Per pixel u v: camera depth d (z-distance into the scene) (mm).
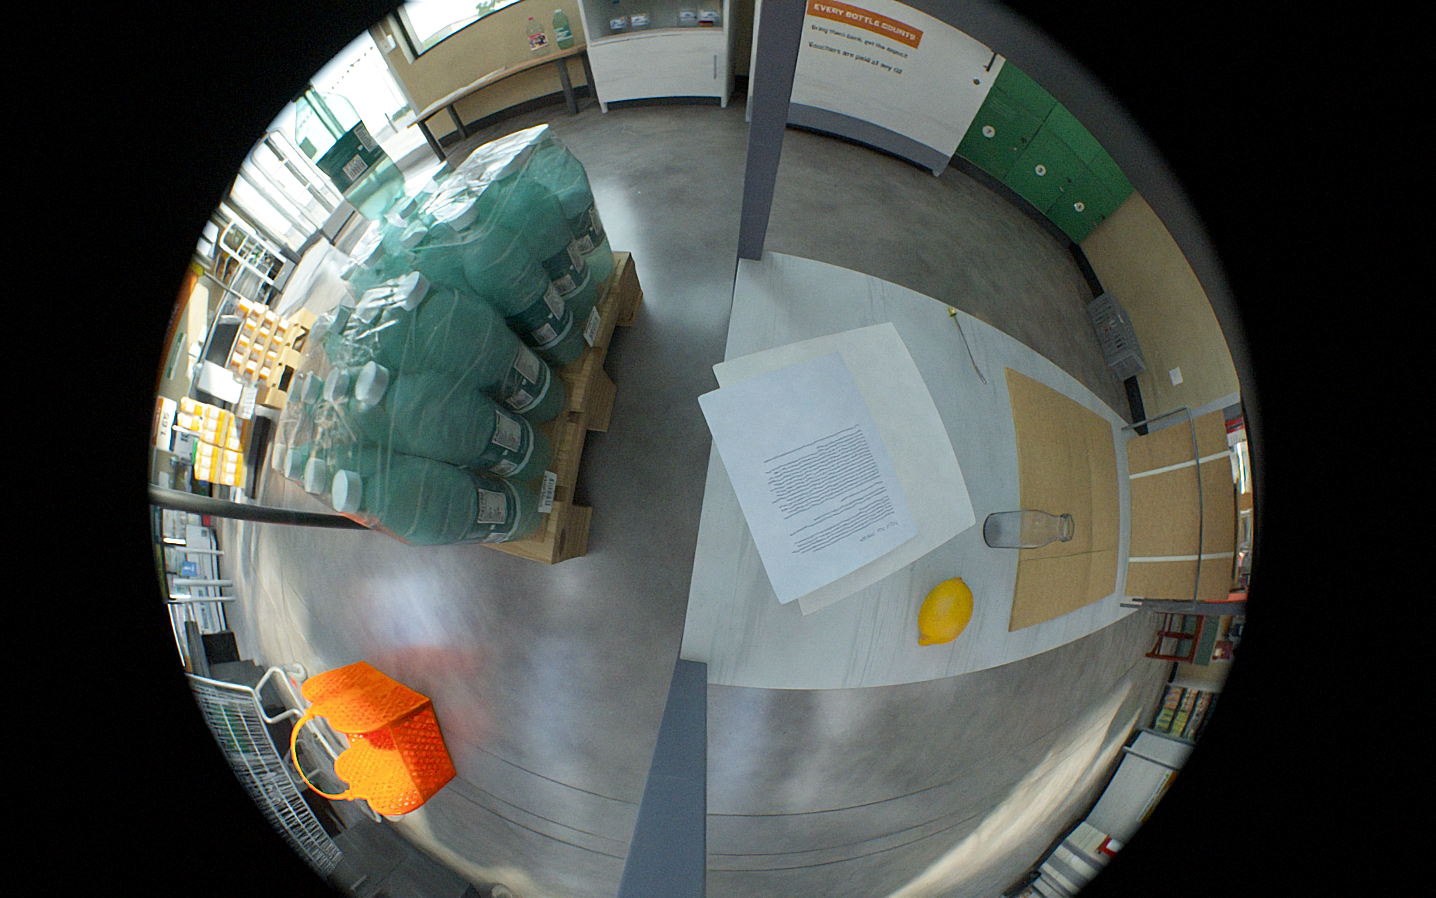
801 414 401
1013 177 660
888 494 385
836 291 434
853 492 386
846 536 378
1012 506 381
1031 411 400
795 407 403
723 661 356
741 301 429
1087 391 422
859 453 393
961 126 466
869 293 435
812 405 403
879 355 416
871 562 373
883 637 357
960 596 303
